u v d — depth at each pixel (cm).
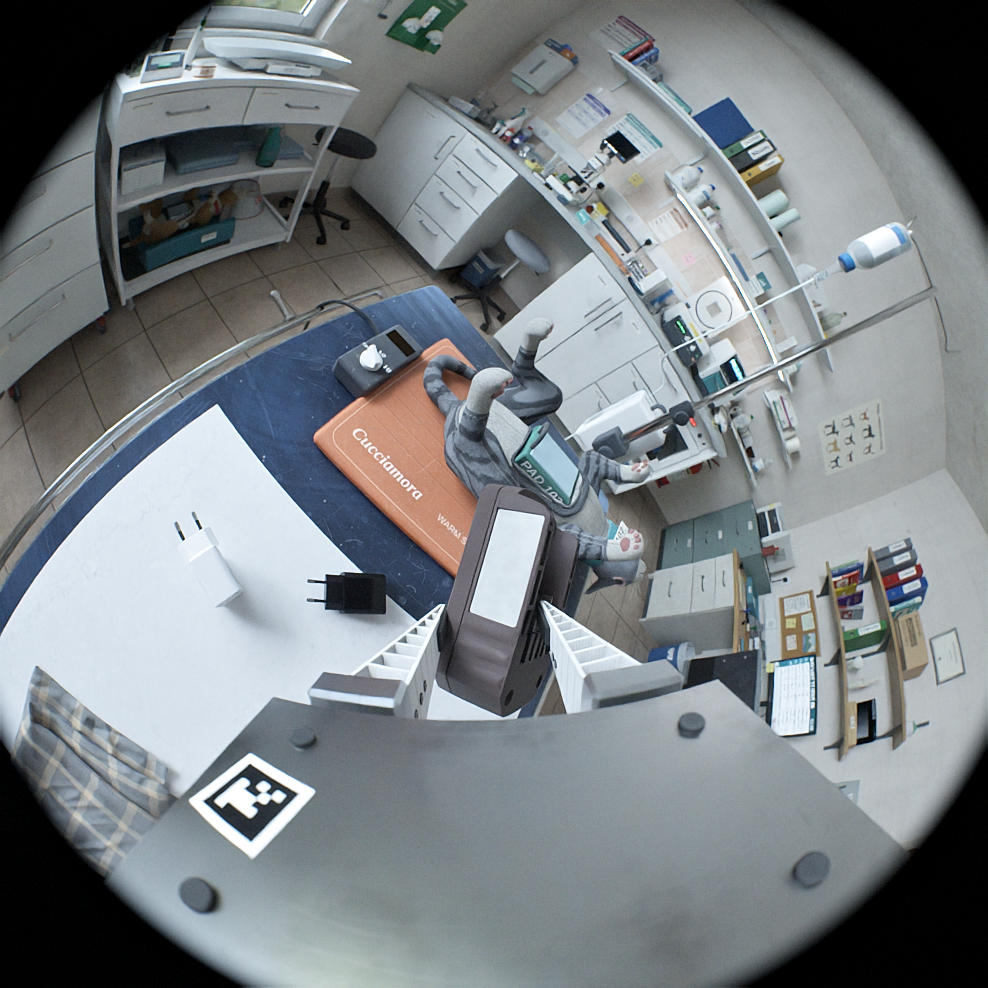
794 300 124.7
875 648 93.6
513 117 123.8
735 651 132.8
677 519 269.6
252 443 28.6
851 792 45.9
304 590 28.0
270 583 25.9
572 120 114.3
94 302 38.6
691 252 142.6
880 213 51.4
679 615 184.7
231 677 20.2
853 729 68.1
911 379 91.9
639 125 101.8
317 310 42.6
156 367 68.5
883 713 63.2
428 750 5.1
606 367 162.4
